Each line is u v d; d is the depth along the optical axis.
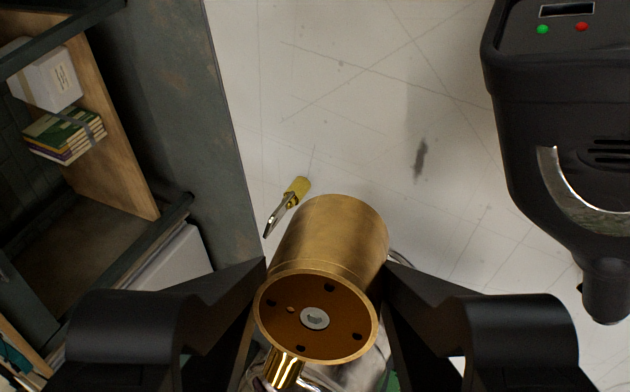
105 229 2.020
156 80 1.588
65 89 1.441
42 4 1.597
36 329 1.416
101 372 0.079
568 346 0.083
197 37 1.376
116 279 1.694
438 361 0.125
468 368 0.084
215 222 2.033
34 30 1.416
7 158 1.798
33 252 1.951
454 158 0.194
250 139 0.245
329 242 0.134
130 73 1.626
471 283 0.240
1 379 1.714
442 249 0.234
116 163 1.718
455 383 0.120
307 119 0.217
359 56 0.183
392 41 0.173
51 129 1.502
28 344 1.365
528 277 0.220
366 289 0.126
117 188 1.846
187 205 1.940
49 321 1.456
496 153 0.184
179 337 0.085
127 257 1.723
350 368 0.212
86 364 0.081
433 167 0.202
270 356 0.182
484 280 0.235
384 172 0.217
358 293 0.125
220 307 0.109
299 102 0.213
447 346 0.094
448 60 0.168
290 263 0.128
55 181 2.035
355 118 0.204
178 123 1.689
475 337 0.083
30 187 1.926
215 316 0.105
